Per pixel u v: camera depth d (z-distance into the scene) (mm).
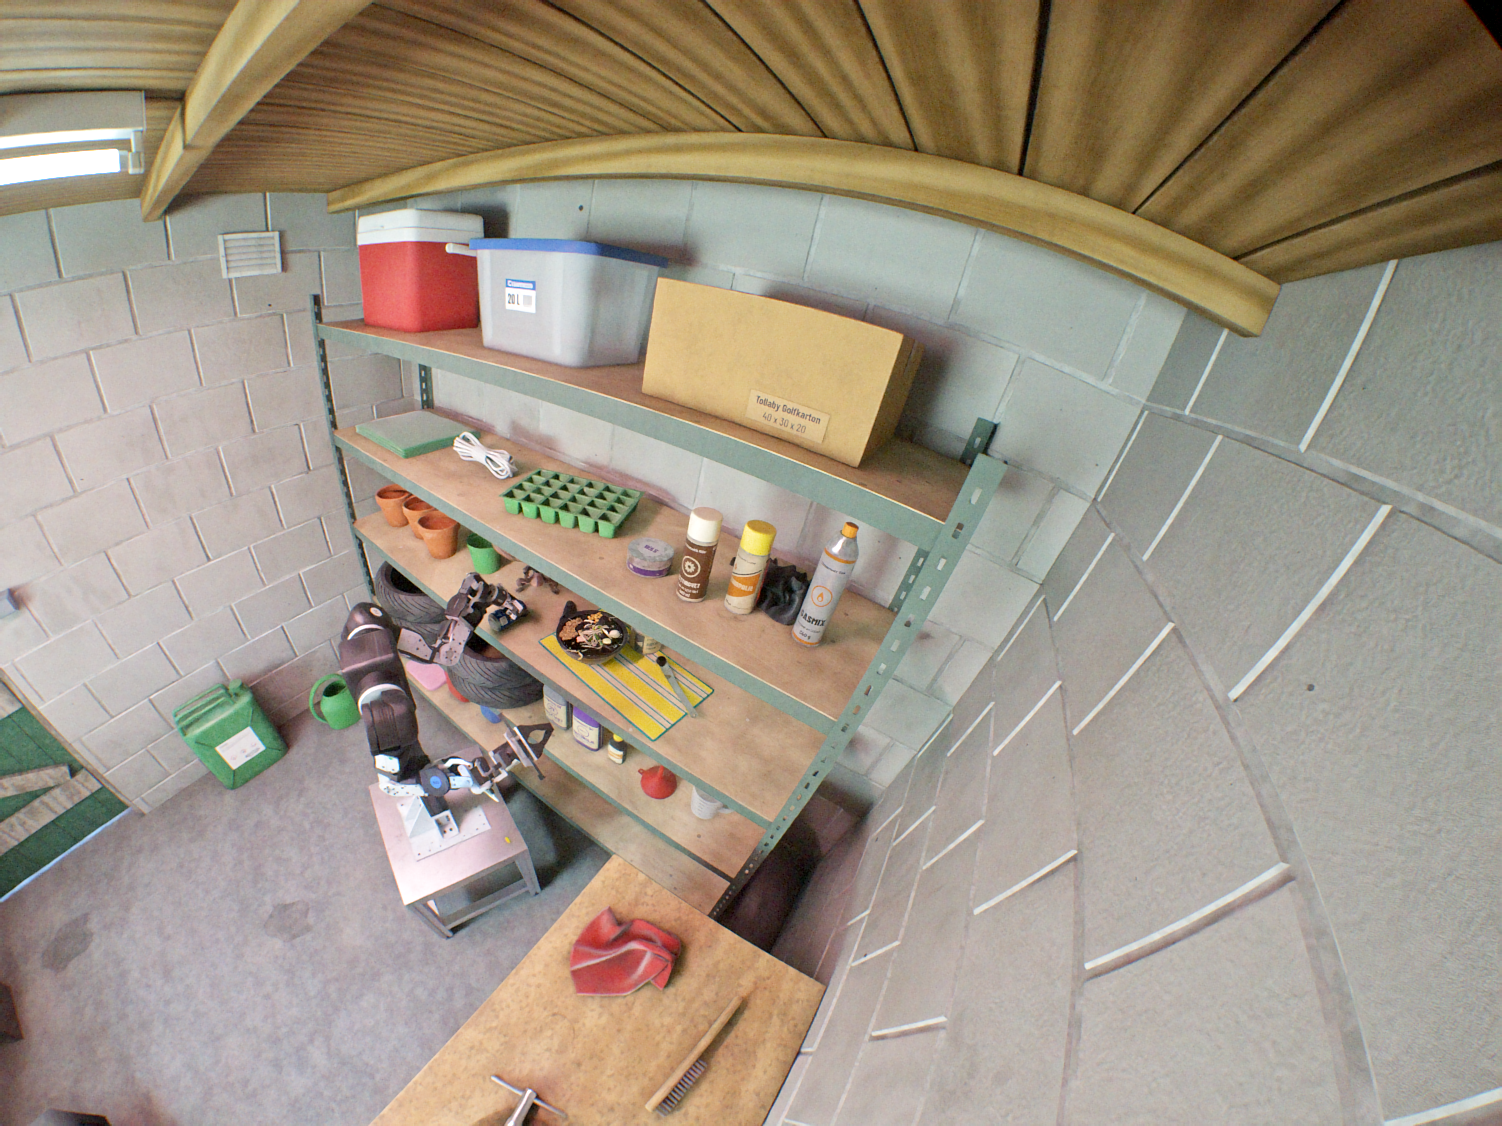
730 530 1256
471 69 350
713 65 334
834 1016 665
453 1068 549
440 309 1091
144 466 949
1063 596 740
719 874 1291
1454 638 91
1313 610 206
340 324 1153
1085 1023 230
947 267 713
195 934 998
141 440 912
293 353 1244
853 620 1039
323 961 1127
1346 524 185
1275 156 138
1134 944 238
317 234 1092
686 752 1139
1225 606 309
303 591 1686
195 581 1240
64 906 796
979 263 681
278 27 137
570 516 1100
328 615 1845
